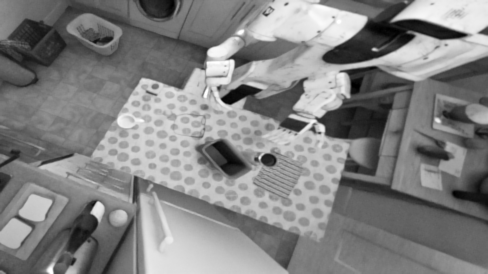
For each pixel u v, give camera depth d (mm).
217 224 746
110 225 614
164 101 863
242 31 635
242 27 646
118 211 607
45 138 1569
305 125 569
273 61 650
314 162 798
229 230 724
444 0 274
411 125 884
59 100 1659
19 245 570
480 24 276
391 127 978
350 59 435
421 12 287
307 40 426
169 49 1809
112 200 634
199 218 742
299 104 573
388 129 985
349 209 1327
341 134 1607
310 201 757
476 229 861
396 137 937
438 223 962
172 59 1781
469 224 883
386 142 962
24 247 580
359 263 1042
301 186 772
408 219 1059
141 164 788
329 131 1613
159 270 347
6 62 1322
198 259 433
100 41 1679
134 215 670
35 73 1709
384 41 377
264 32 462
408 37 365
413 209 1063
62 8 1861
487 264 796
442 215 965
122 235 607
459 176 818
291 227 731
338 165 796
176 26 1633
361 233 1099
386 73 1265
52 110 1634
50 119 1612
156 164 788
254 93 847
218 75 630
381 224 1144
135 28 1868
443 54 372
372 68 1575
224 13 1301
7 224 585
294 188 769
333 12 378
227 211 1437
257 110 1655
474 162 838
